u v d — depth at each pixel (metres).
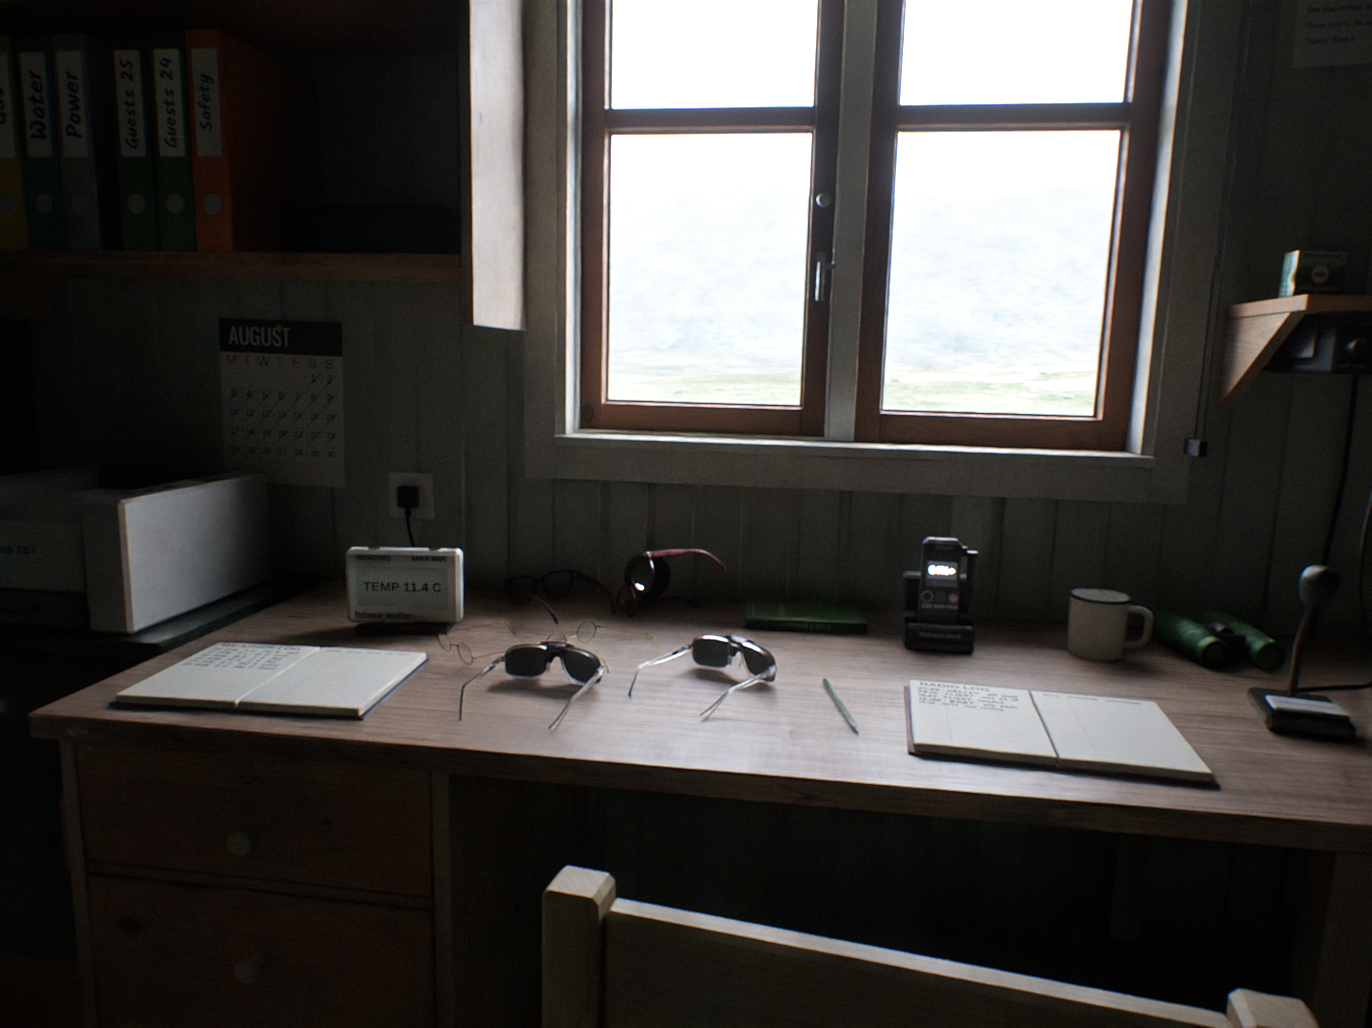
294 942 1.091
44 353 1.772
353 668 1.197
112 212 1.453
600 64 1.613
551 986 0.523
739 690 1.189
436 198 1.620
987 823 1.654
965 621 1.383
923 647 1.375
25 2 1.391
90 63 1.397
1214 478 1.517
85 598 1.349
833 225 1.600
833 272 1.591
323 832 1.062
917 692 1.159
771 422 1.668
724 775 0.951
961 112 1.548
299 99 1.557
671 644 1.376
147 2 1.379
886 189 1.579
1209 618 1.433
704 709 1.120
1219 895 1.622
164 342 1.741
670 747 1.007
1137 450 1.533
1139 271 1.543
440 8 1.375
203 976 1.116
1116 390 1.577
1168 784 0.946
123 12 1.423
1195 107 1.425
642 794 1.746
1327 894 0.926
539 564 1.697
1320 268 1.315
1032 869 1.655
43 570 1.348
